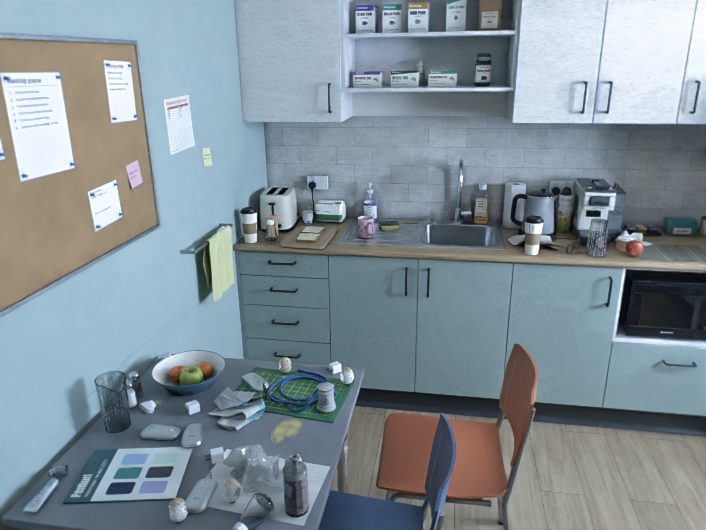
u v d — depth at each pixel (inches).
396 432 83.03
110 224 69.88
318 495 55.67
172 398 72.05
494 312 106.93
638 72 98.61
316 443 63.22
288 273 111.57
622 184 117.02
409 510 68.41
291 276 111.67
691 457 104.56
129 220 73.97
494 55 113.21
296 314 114.22
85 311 66.58
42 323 59.57
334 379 75.58
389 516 67.96
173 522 52.64
